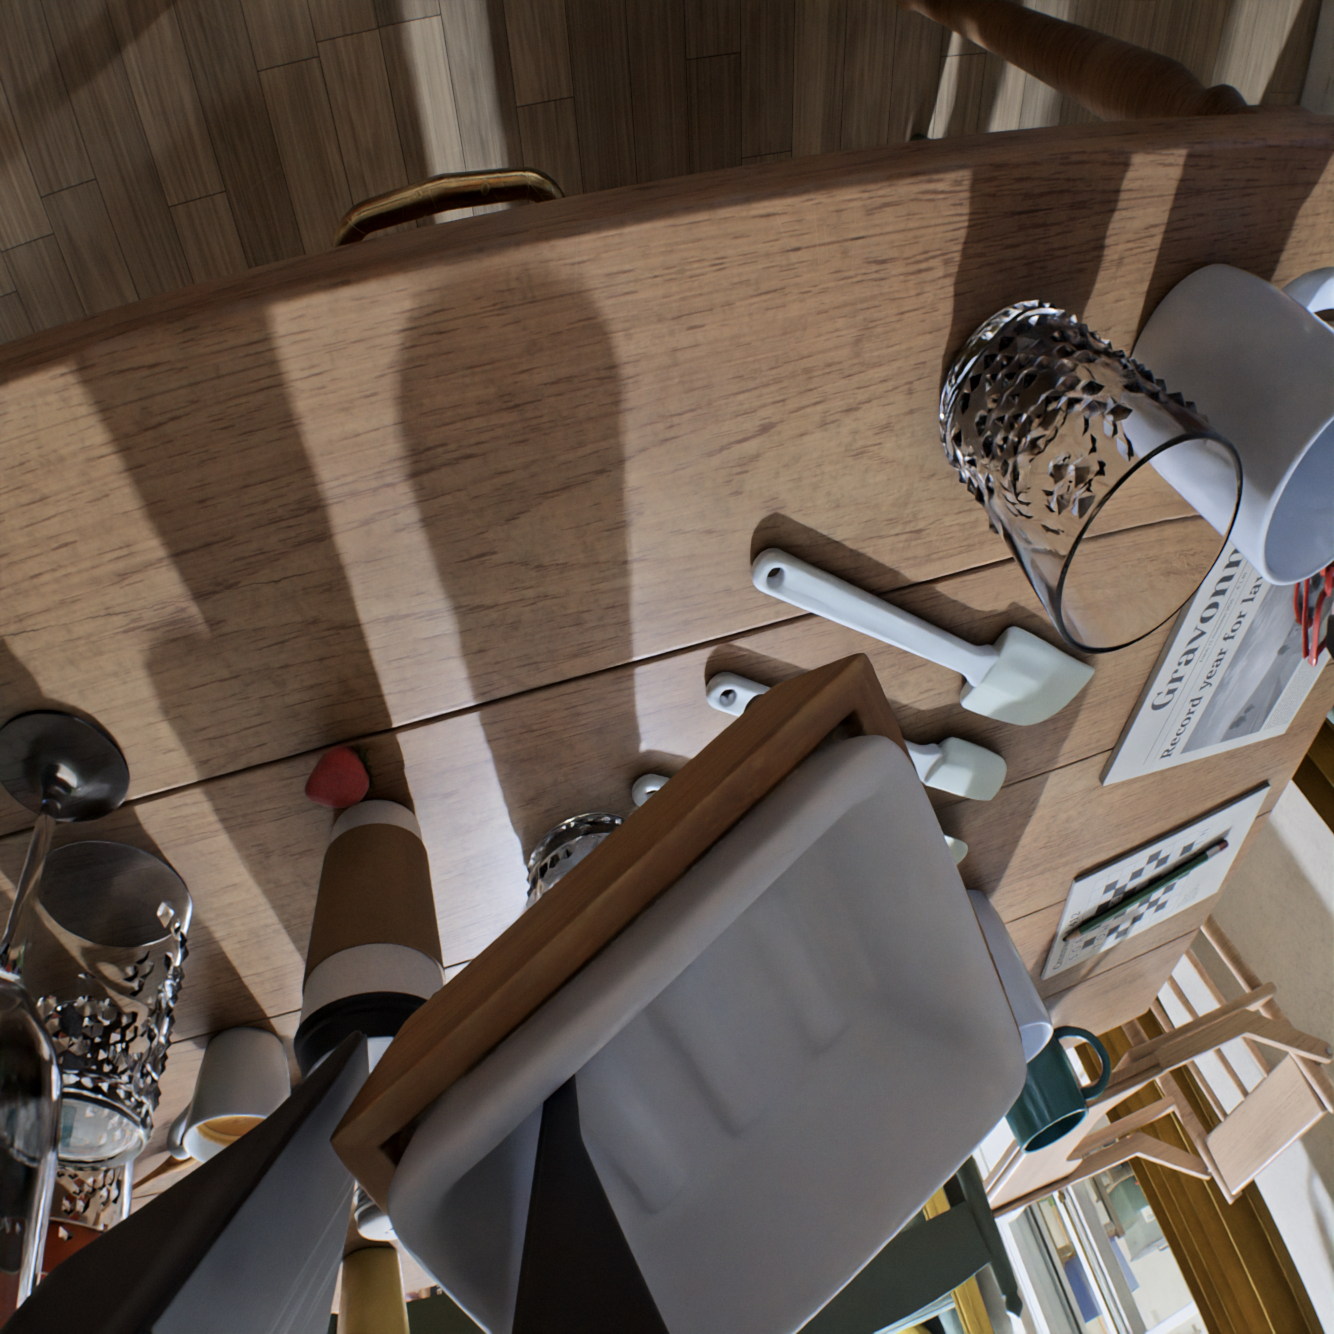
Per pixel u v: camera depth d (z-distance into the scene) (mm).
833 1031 178
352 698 345
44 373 237
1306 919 1420
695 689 399
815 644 404
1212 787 630
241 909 401
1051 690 469
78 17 715
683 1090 171
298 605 312
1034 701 470
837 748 147
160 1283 92
